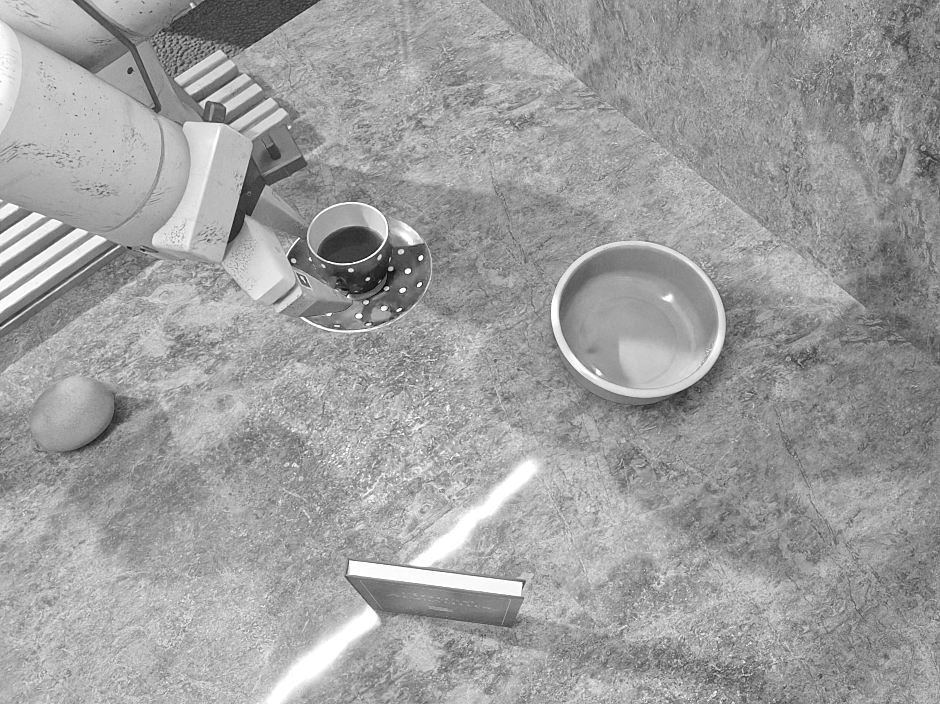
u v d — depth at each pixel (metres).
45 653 0.873
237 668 0.867
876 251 0.963
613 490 0.944
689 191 1.108
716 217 1.091
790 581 0.905
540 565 0.911
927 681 0.864
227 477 0.949
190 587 0.900
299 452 0.961
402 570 0.690
